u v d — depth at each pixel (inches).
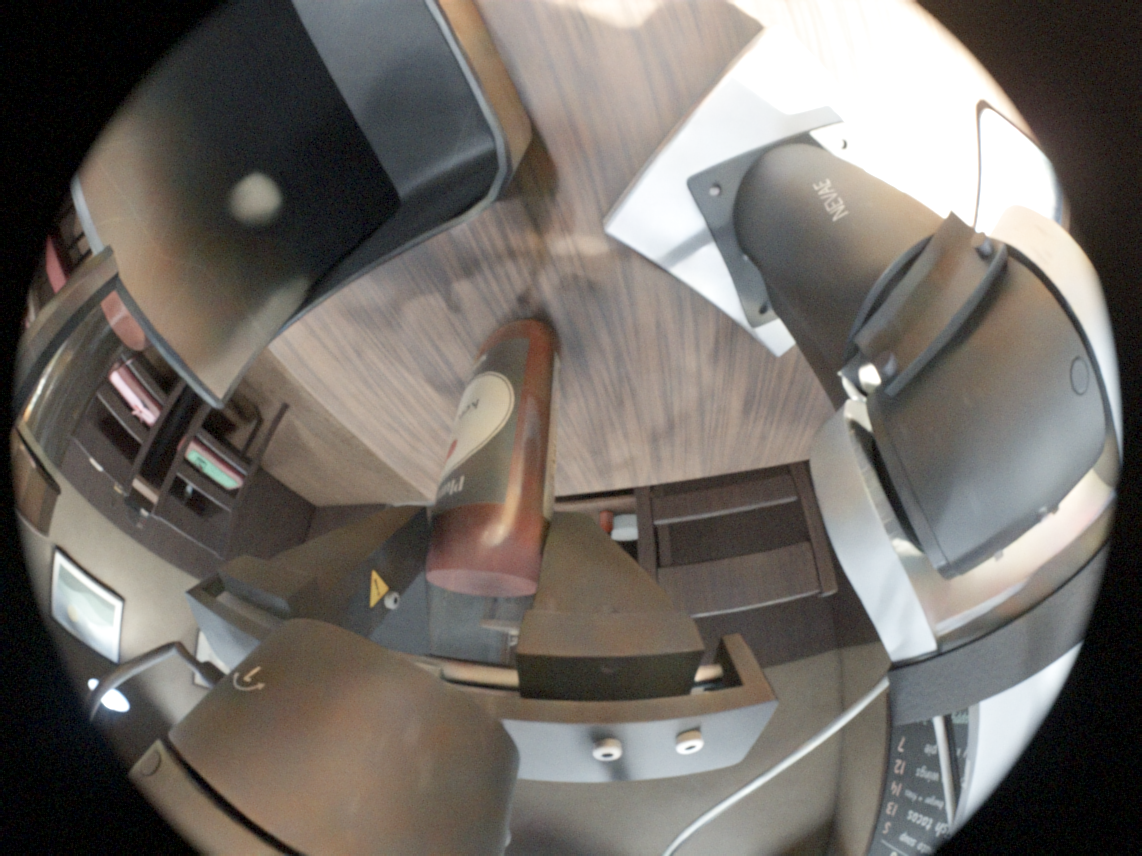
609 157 4.48
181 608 39.85
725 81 2.77
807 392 8.68
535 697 2.13
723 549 57.74
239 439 66.72
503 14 2.26
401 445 11.57
